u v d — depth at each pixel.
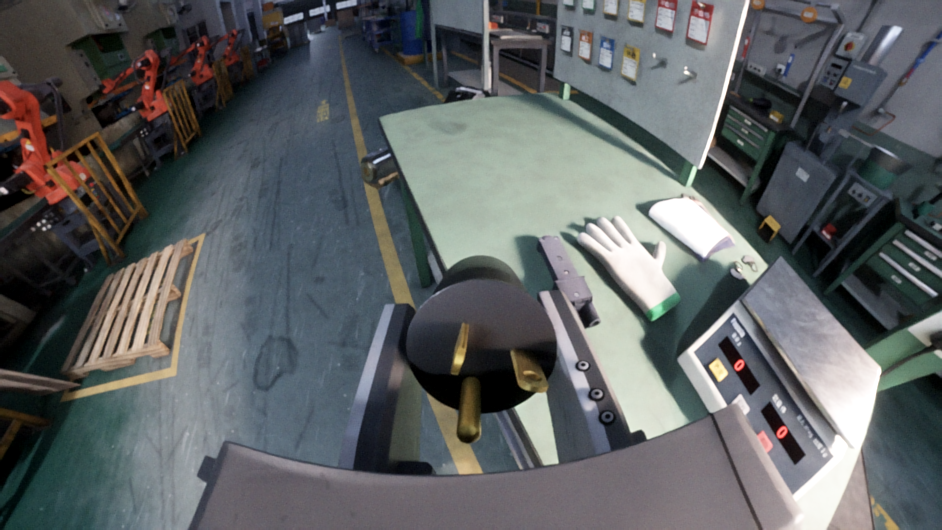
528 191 0.664
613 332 0.429
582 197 0.650
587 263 0.523
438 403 1.163
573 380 0.061
